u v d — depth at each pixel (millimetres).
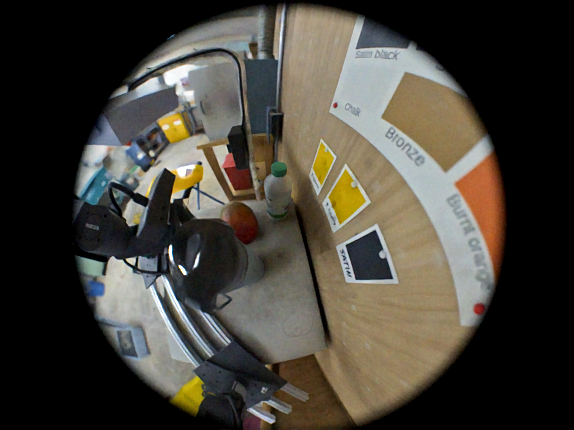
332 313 224
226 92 378
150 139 1478
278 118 517
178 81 1099
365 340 108
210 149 647
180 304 204
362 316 125
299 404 138
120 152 908
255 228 289
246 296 264
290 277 303
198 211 360
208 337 188
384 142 76
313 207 287
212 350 163
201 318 210
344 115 112
